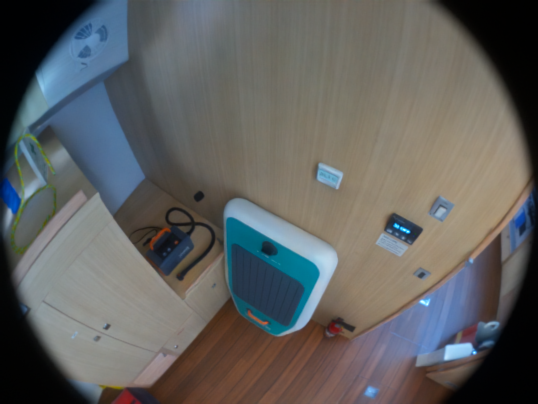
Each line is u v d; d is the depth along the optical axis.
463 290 1.637
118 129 1.386
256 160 0.826
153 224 1.430
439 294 1.660
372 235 0.730
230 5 0.450
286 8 0.398
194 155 1.047
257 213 0.950
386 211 0.634
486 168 0.355
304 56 0.472
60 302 0.469
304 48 0.457
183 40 0.612
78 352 0.558
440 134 0.398
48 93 0.535
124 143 1.463
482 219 0.427
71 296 0.510
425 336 1.439
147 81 0.872
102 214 0.550
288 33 0.447
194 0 0.475
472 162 0.376
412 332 1.486
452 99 0.330
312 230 0.906
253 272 1.135
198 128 0.894
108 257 0.621
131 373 0.935
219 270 1.352
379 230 0.697
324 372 1.371
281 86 0.568
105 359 0.716
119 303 0.727
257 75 0.582
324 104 0.536
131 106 1.109
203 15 0.508
